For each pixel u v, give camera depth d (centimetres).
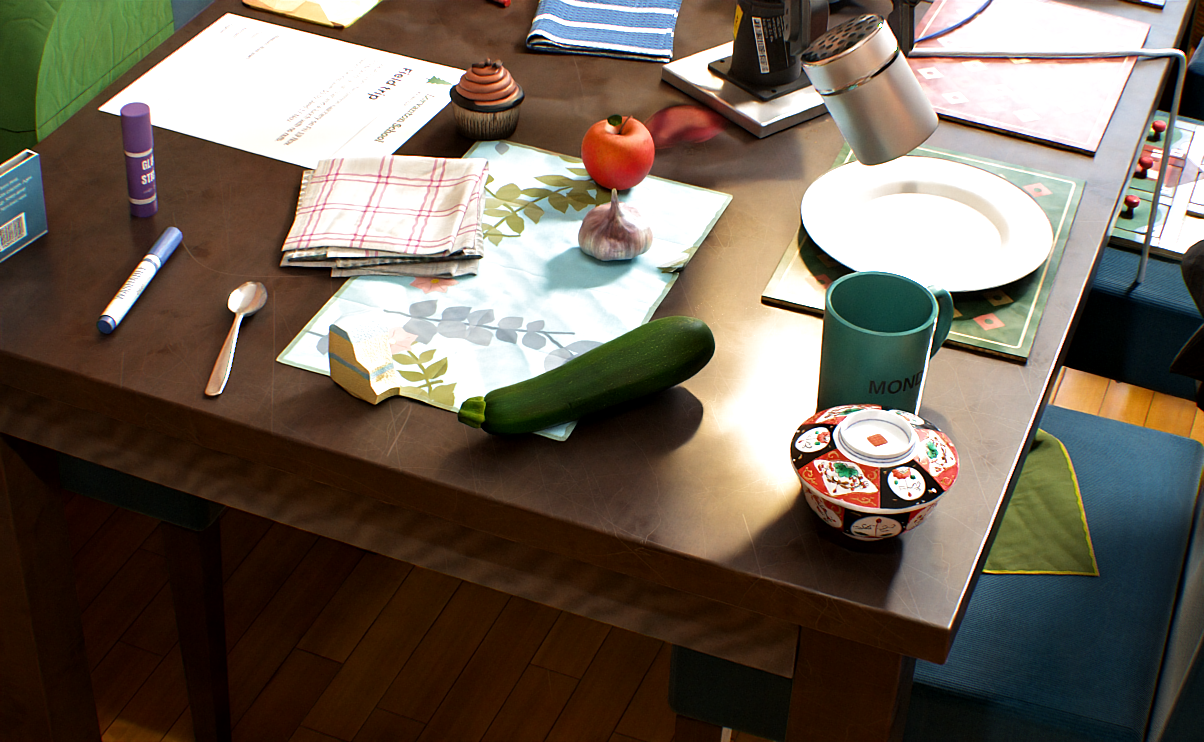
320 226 172.2
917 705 176.5
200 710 220.4
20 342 160.3
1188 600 168.9
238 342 161.5
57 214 175.2
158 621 243.9
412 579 252.2
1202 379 151.3
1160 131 245.8
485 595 250.5
